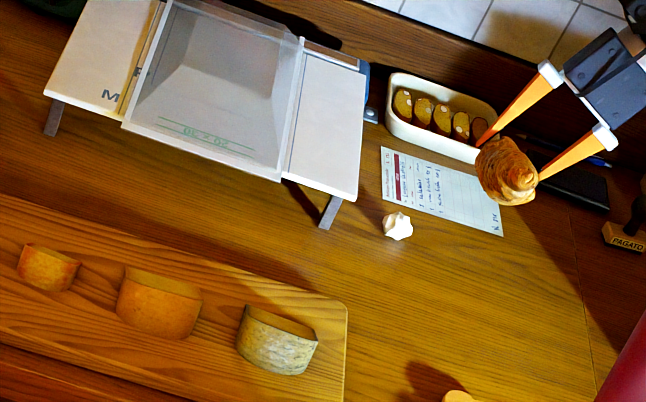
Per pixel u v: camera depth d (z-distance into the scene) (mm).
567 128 1639
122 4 1412
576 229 1506
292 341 1091
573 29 1567
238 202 1307
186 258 1180
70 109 1327
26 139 1261
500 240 1429
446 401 1161
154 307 1074
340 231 1332
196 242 1232
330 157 1323
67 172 1244
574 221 1519
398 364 1200
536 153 1587
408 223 1341
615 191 1612
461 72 1601
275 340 1090
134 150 1312
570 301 1385
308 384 1108
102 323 1075
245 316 1106
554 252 1450
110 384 1049
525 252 1428
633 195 1621
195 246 1227
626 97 1171
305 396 1095
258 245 1263
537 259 1426
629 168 1668
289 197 1346
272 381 1095
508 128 1640
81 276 1110
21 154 1240
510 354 1274
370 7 1561
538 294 1373
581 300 1394
